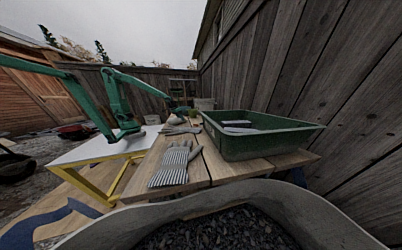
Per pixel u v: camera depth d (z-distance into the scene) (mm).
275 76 490
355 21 257
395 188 239
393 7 212
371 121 256
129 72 1766
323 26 312
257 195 480
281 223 477
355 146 286
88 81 1695
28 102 2277
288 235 445
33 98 2351
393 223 248
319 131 358
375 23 233
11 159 936
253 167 269
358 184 292
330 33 301
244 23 621
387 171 245
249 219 500
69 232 585
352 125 286
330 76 313
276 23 448
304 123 311
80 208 266
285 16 410
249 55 640
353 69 271
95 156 491
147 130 884
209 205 456
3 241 192
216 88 1293
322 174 368
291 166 294
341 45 284
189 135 501
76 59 1836
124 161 1234
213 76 1338
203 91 2025
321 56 326
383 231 263
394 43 217
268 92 542
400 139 224
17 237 205
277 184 356
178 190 221
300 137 280
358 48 259
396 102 223
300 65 385
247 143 243
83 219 645
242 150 259
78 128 1808
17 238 204
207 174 245
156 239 431
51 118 2632
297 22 375
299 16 366
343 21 275
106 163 1199
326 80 323
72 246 227
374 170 263
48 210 697
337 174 330
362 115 268
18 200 768
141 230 382
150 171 256
